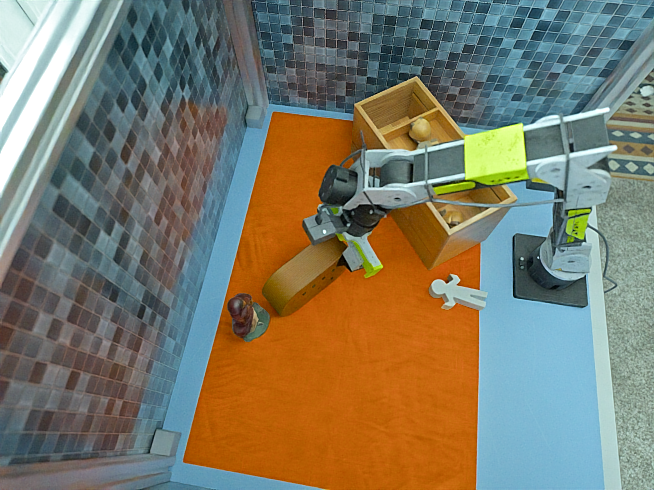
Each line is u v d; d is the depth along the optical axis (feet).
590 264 2.795
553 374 2.797
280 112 3.636
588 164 1.781
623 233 6.204
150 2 1.889
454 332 2.906
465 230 2.623
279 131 3.560
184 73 2.311
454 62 2.993
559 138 1.812
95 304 1.798
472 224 2.585
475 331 2.907
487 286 3.031
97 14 1.358
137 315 2.171
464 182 1.972
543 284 2.941
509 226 3.208
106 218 1.790
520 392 2.756
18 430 1.458
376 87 3.316
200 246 2.908
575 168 1.792
